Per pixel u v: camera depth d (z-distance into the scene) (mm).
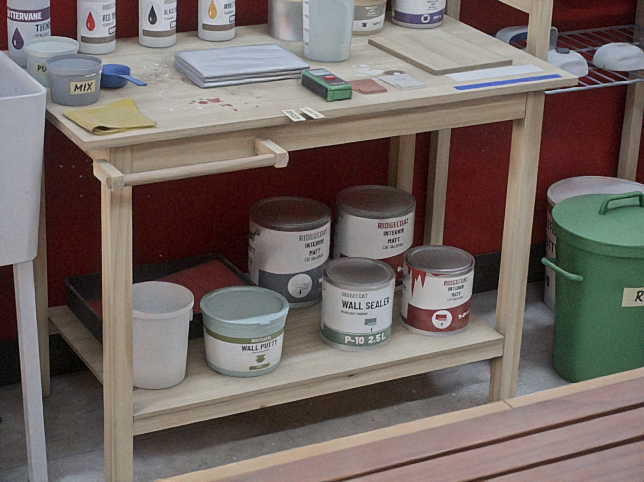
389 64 3504
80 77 3136
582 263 3775
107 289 3171
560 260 3846
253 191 3936
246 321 3398
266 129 3195
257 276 3782
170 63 3447
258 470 1331
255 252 3768
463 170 4215
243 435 3635
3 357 3769
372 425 3700
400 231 3830
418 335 3674
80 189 3715
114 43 3504
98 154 3117
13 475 3441
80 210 3734
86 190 3723
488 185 4272
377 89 3319
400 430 1441
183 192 3845
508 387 3746
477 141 4203
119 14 3605
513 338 3698
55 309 3721
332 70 3447
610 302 3781
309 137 3249
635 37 4287
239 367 3443
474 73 3469
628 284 3756
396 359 3561
